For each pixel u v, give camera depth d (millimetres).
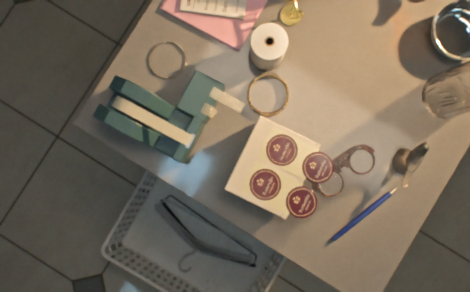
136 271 1566
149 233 1740
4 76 1781
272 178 770
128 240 1738
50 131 1769
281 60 822
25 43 1789
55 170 1759
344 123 847
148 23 858
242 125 846
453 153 844
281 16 856
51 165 1760
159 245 1737
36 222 1746
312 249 832
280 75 852
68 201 1752
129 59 853
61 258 1738
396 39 857
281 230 834
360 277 829
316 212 837
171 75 852
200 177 840
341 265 831
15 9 1797
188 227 1742
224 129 846
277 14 859
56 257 1738
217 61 853
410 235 834
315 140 845
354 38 857
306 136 845
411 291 1733
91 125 846
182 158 770
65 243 1742
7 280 1733
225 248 1737
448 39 856
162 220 1743
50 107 1774
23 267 1736
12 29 1792
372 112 848
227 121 847
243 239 1739
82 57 1786
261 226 835
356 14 860
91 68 1784
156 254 1735
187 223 1743
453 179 1760
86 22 1795
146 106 752
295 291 1733
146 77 851
